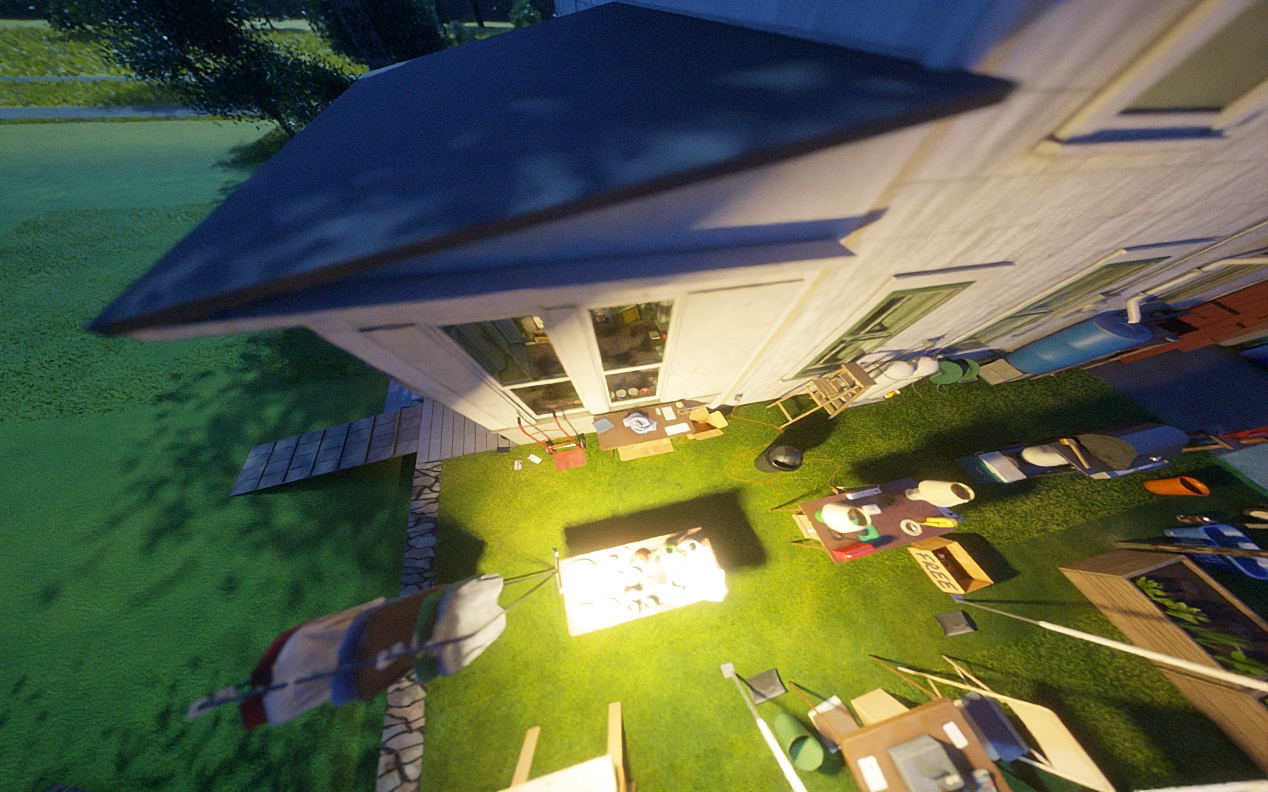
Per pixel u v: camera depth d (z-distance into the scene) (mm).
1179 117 1117
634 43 1699
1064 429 3750
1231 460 3558
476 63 2210
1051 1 757
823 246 1294
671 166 792
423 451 3356
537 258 1129
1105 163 1300
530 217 800
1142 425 2609
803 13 1189
